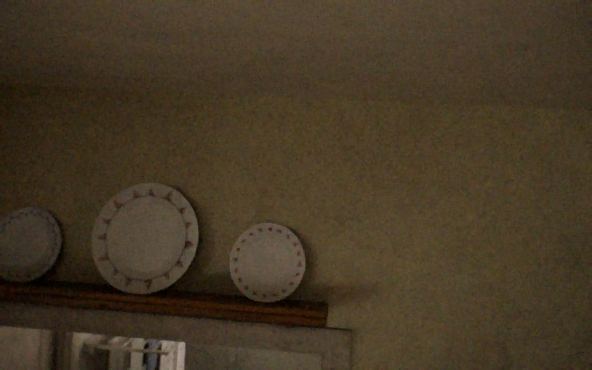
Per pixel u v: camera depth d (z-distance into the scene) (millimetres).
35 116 1259
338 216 1184
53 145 1253
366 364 1169
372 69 796
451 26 531
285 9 503
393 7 478
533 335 1138
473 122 1162
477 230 1155
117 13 553
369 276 1174
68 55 821
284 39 629
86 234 1239
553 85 848
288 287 1154
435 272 1161
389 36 586
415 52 661
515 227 1148
